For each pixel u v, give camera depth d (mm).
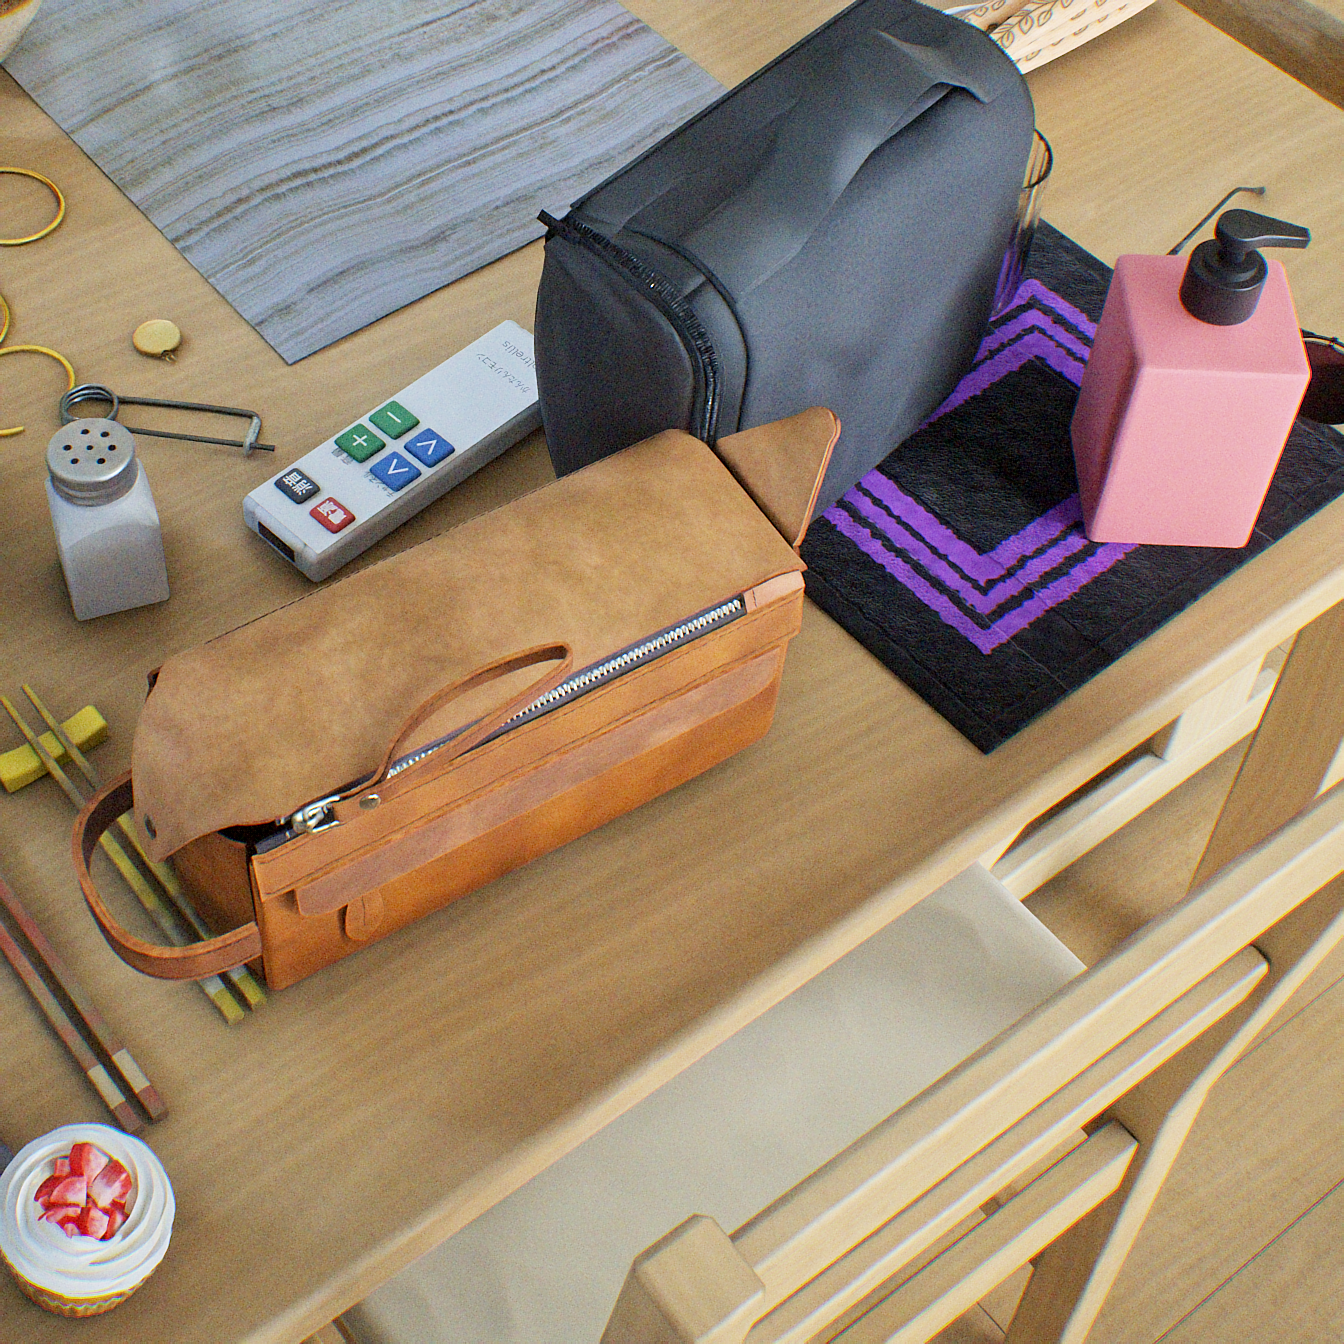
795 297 1004
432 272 1290
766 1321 1007
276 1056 978
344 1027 988
